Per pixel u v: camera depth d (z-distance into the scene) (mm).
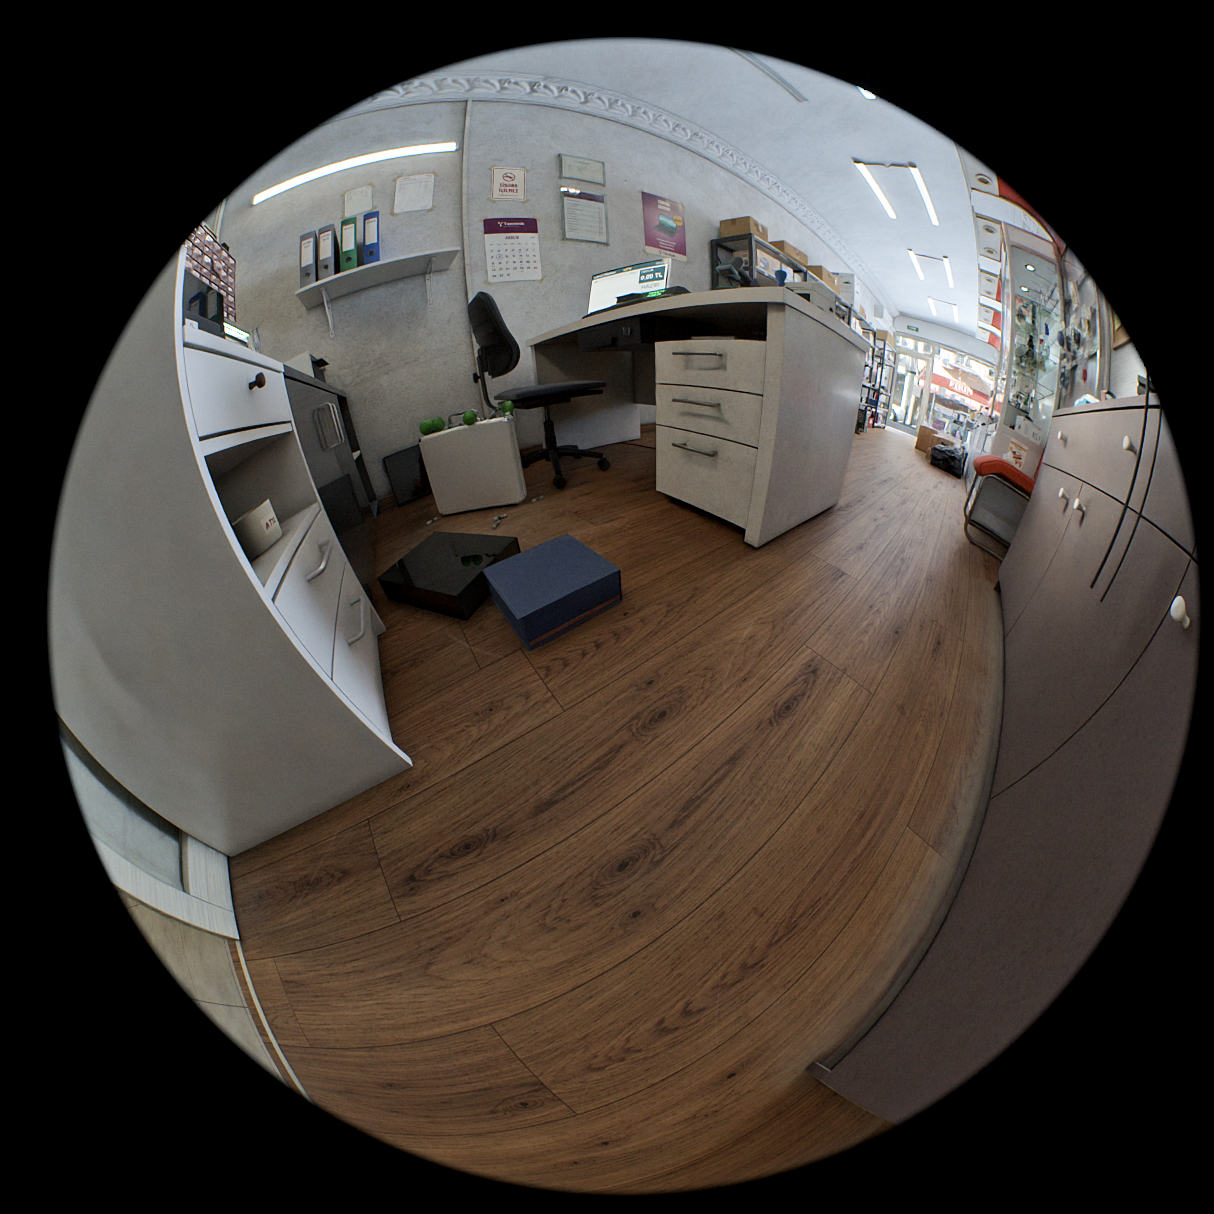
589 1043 162
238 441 170
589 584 683
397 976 192
